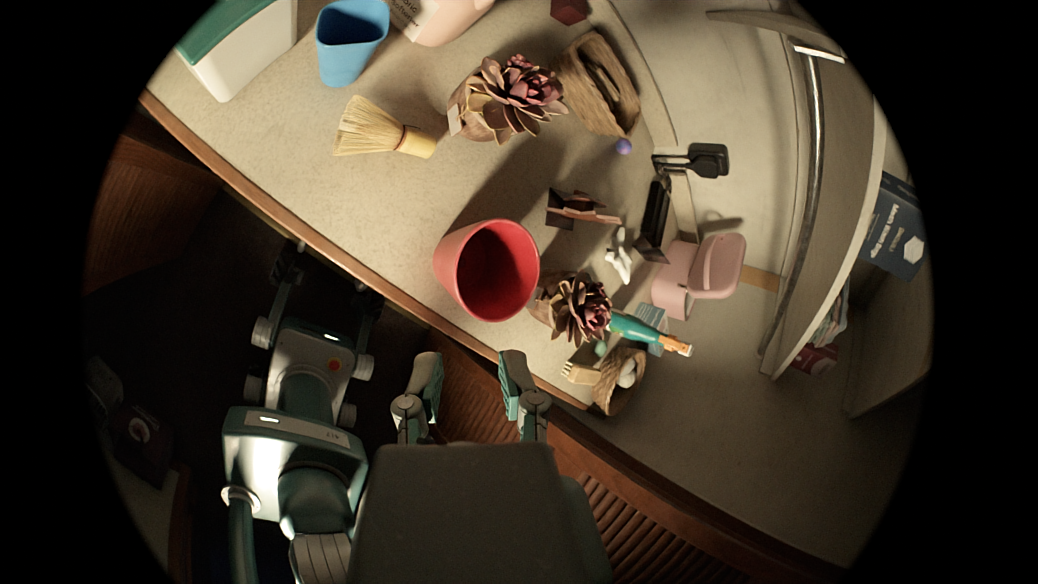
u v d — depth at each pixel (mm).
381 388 1251
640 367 723
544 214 401
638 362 721
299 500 254
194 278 531
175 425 473
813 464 287
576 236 460
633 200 549
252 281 733
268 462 273
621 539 429
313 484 294
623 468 594
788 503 289
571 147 390
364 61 139
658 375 779
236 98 98
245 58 63
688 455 590
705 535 306
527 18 245
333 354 651
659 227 580
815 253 275
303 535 214
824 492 207
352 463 380
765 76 180
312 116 170
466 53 232
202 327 595
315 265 902
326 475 332
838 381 317
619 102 387
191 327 552
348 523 293
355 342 807
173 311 468
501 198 346
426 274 318
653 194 567
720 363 653
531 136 339
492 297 321
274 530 905
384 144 206
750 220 550
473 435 868
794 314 410
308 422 366
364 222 252
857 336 284
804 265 368
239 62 60
